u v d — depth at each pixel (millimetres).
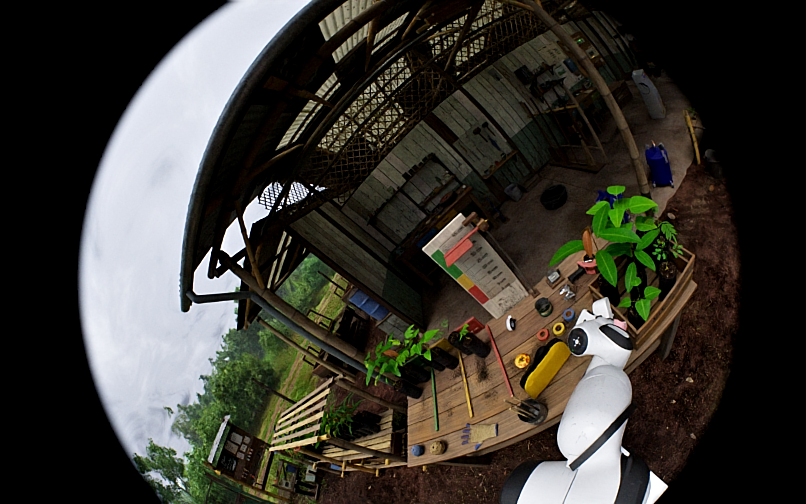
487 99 2774
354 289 3255
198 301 1154
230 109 535
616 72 1978
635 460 84
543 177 3213
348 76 2402
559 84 2356
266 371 10929
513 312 1223
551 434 1095
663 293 442
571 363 747
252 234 2215
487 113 2921
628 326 499
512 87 2582
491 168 3326
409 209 3904
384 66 1297
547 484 142
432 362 1329
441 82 3079
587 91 1989
